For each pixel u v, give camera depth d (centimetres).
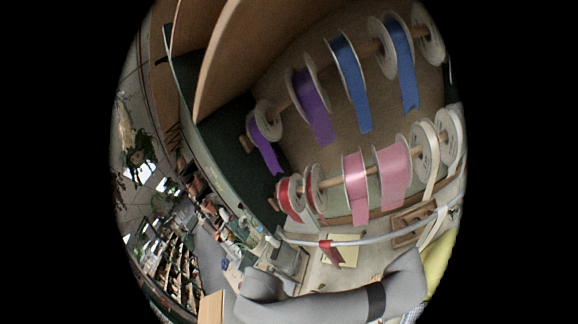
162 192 232.0
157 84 29.3
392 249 25.6
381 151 15.9
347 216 48.5
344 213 49.4
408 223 24.9
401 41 5.6
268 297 9.4
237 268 63.5
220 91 18.6
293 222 72.7
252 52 16.0
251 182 29.3
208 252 278.7
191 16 9.2
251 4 6.6
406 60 6.4
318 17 16.1
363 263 32.1
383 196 15.6
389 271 6.6
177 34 9.3
